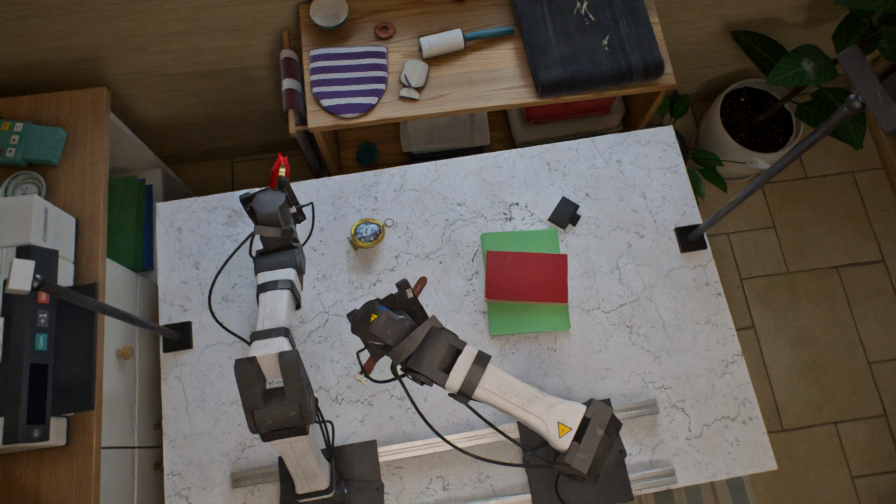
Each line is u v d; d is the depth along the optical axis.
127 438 1.331
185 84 1.831
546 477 1.208
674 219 1.418
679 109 2.118
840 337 2.107
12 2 1.438
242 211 1.417
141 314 1.470
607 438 0.855
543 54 1.433
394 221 1.412
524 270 1.334
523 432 1.243
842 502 1.952
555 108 1.675
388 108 1.455
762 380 2.062
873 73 0.792
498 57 1.498
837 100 1.706
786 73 1.568
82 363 1.163
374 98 1.447
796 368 2.075
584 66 1.421
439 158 1.784
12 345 1.078
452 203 1.426
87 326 1.183
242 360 0.883
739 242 2.205
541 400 0.819
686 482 1.251
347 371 1.312
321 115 1.448
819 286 2.159
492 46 1.507
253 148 2.235
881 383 2.062
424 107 1.456
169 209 1.417
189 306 1.351
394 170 1.449
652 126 2.131
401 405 1.292
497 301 1.330
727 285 2.158
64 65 1.675
